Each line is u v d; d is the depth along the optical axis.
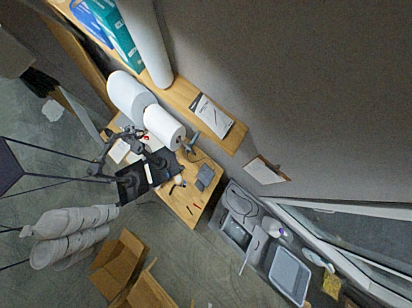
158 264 1.873
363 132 0.255
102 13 0.382
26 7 1.203
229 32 0.294
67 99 1.820
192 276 1.841
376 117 0.226
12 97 2.545
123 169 1.272
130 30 0.349
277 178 0.650
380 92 0.201
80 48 1.063
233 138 0.494
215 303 1.765
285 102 0.324
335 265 1.111
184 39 0.404
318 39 0.206
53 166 2.215
